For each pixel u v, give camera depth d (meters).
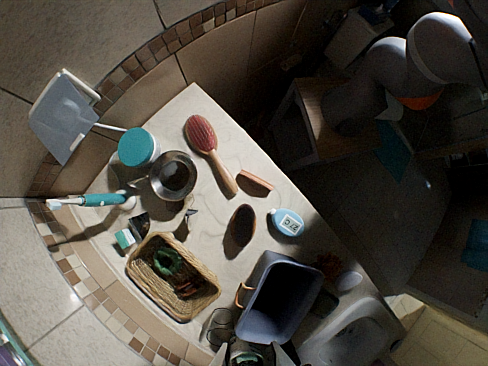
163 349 0.263
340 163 1.365
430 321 1.153
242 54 0.491
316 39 0.736
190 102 0.442
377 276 1.351
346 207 1.352
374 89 0.425
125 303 0.297
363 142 0.680
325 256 0.424
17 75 0.076
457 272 0.838
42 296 0.131
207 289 0.406
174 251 0.400
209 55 0.395
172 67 0.342
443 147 1.026
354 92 0.483
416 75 0.214
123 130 0.351
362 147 0.679
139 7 0.157
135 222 0.394
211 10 0.257
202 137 0.423
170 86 0.397
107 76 0.228
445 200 1.479
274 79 0.905
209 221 0.432
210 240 0.430
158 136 0.433
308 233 0.447
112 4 0.121
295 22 0.479
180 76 0.392
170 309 0.344
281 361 0.109
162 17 0.205
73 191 0.363
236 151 0.444
